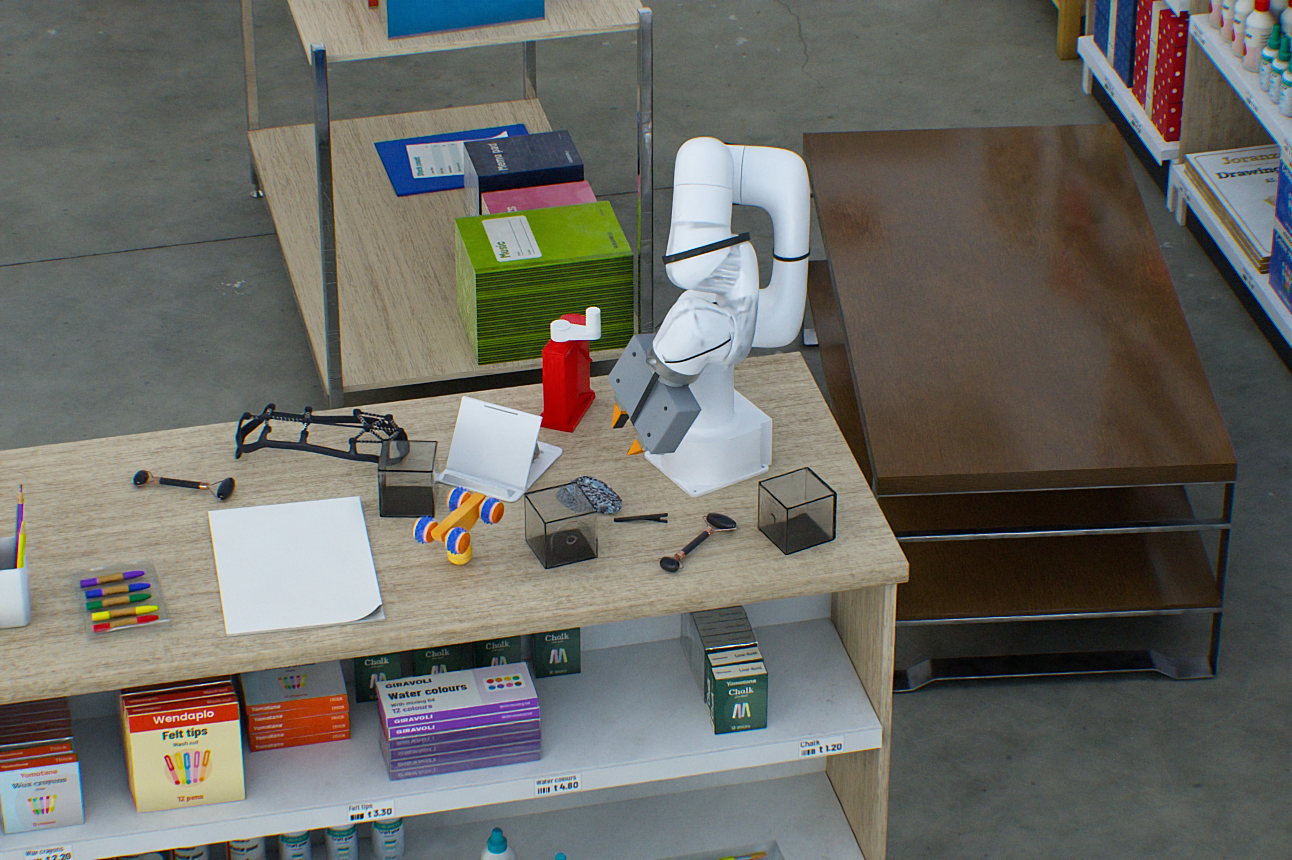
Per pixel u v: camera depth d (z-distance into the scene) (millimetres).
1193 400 6528
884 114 8354
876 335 6712
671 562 5197
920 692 6575
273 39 8676
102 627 5086
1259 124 7882
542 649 5438
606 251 7132
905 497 6790
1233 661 6644
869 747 5376
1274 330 7497
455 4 6802
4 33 8715
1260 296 7452
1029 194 7137
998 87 8460
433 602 5153
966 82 8481
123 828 5178
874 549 5253
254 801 5227
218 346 7549
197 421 7318
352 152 7884
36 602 5156
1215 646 6587
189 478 5411
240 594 5160
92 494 5378
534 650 5443
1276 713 6516
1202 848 6210
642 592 5170
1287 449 7215
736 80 8493
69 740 5178
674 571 5201
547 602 5151
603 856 5569
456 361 7189
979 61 8567
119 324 7623
